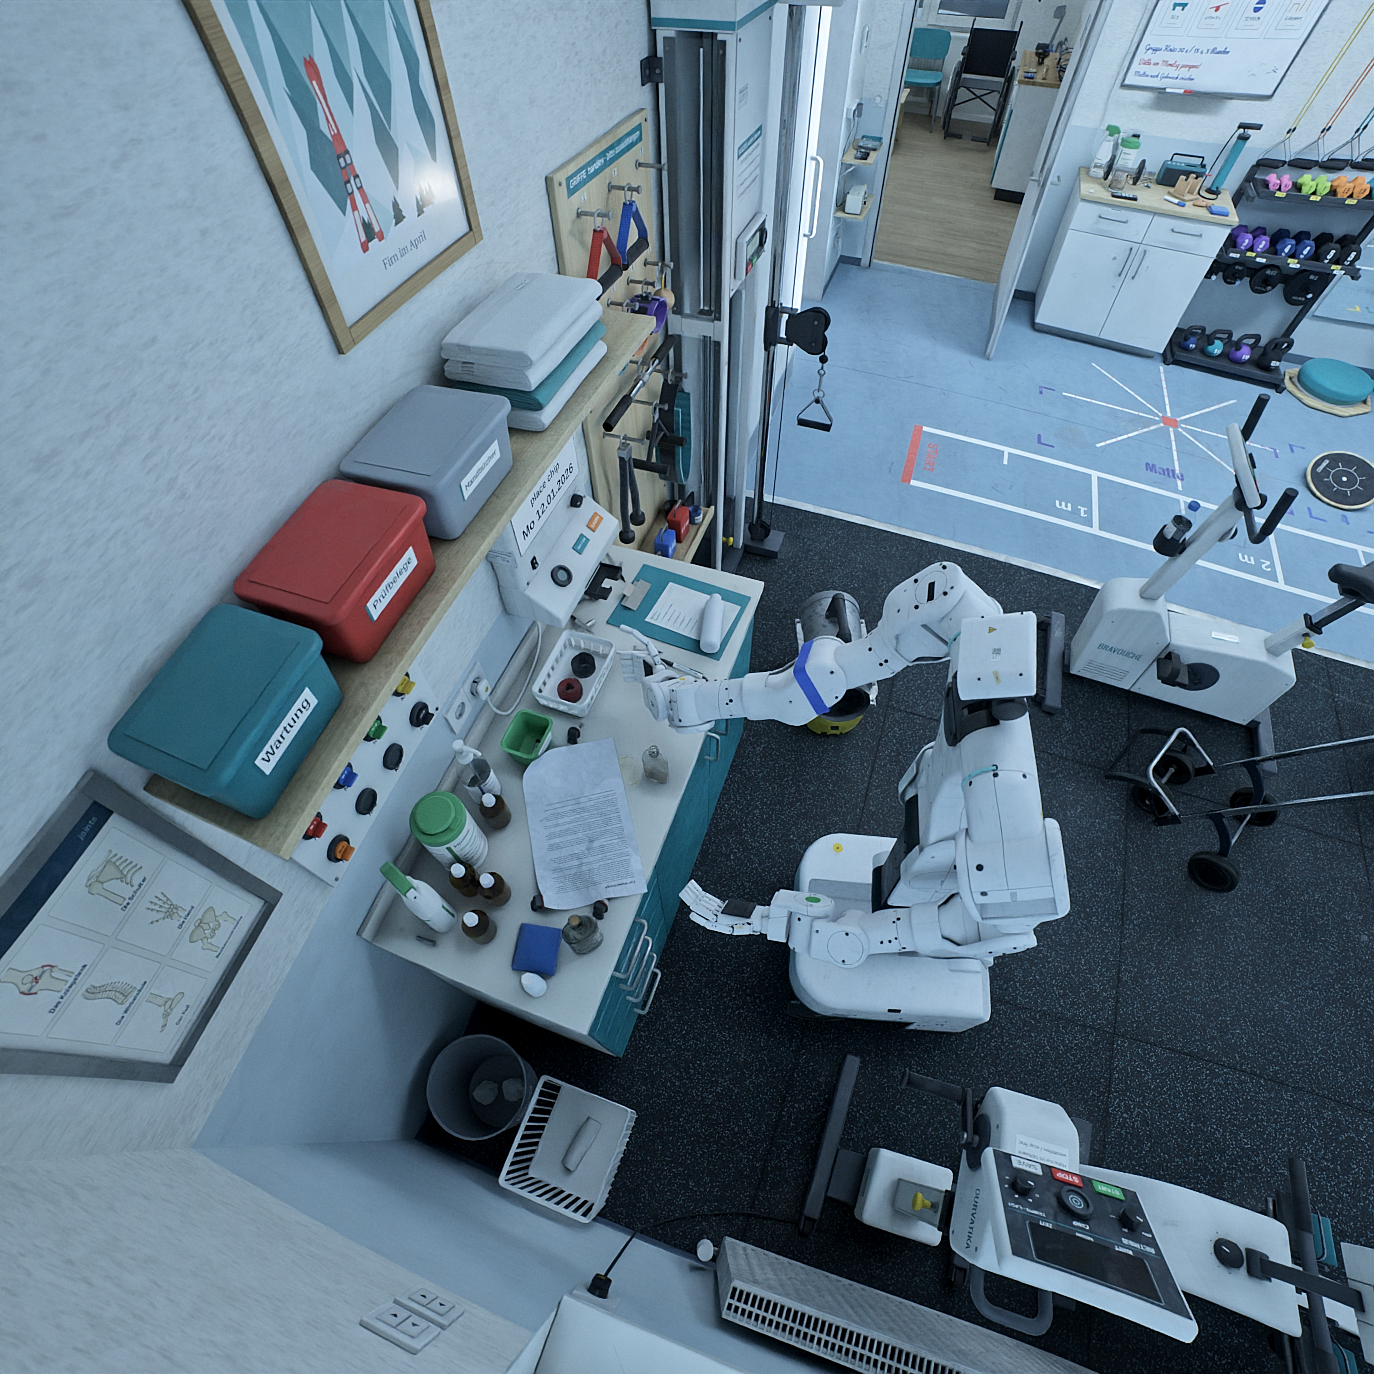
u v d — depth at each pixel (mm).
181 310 661
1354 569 1945
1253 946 2183
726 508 2828
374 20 754
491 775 1481
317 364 864
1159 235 3556
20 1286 555
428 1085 1769
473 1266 1053
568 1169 1900
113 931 784
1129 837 2417
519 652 1718
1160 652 2427
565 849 1498
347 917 1310
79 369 587
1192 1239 1328
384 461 913
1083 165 3769
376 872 1375
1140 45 3276
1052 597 3034
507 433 1021
